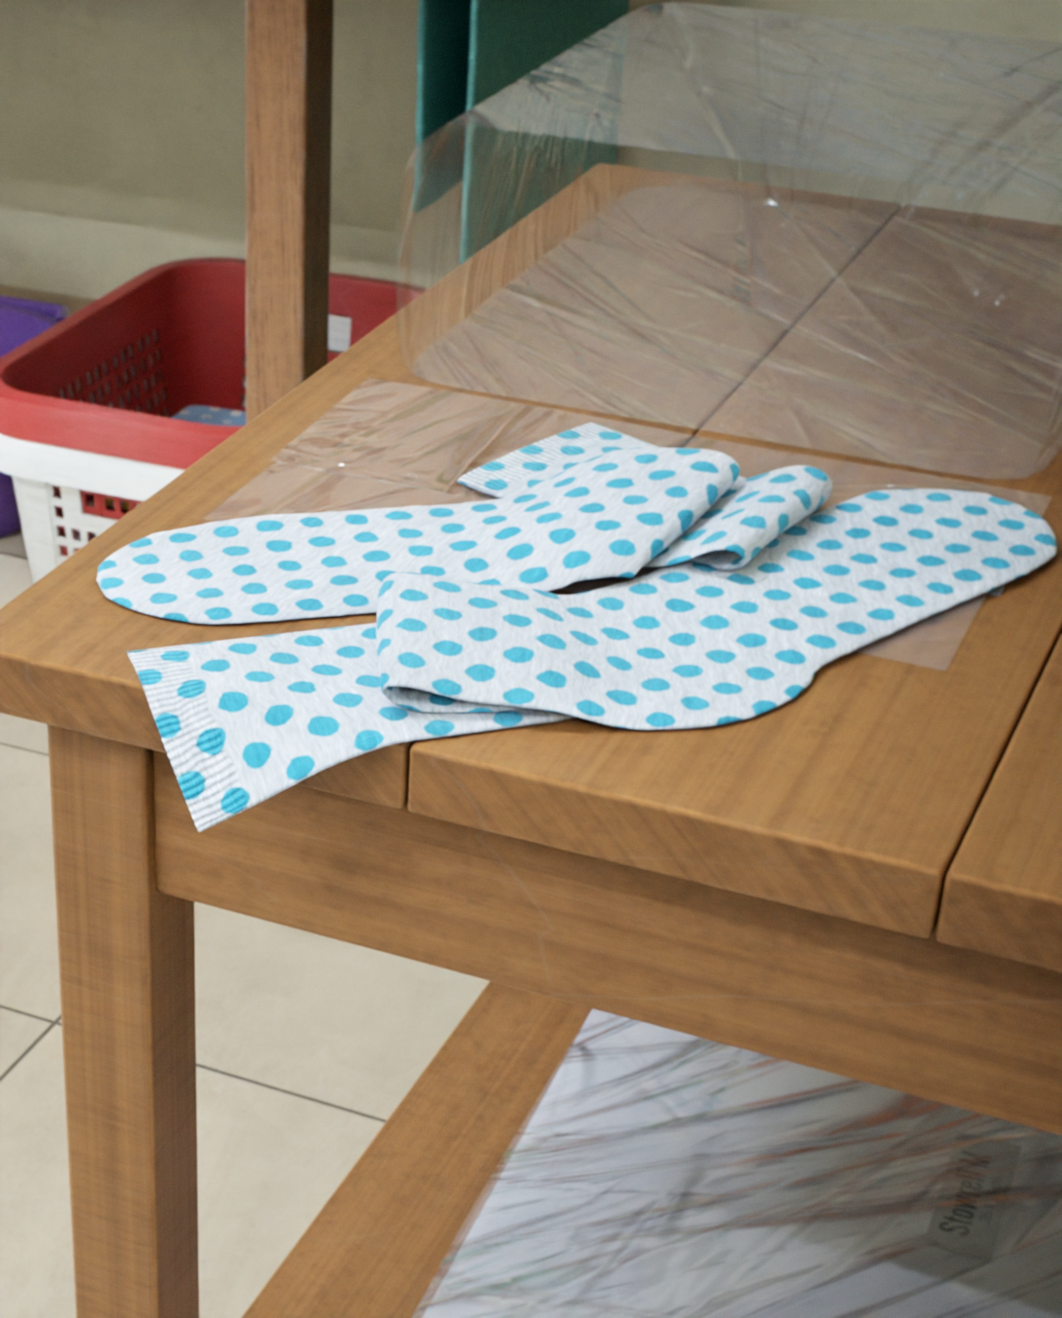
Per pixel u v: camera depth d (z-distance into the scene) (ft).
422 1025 5.044
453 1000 5.118
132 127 7.591
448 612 2.425
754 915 2.294
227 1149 4.710
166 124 7.530
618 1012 2.423
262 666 2.408
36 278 8.033
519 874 2.400
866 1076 2.320
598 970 2.410
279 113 5.270
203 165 7.539
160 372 7.212
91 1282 2.965
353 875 2.498
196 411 7.044
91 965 2.708
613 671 2.377
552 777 2.232
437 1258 3.628
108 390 6.967
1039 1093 2.238
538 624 2.414
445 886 2.450
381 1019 5.065
